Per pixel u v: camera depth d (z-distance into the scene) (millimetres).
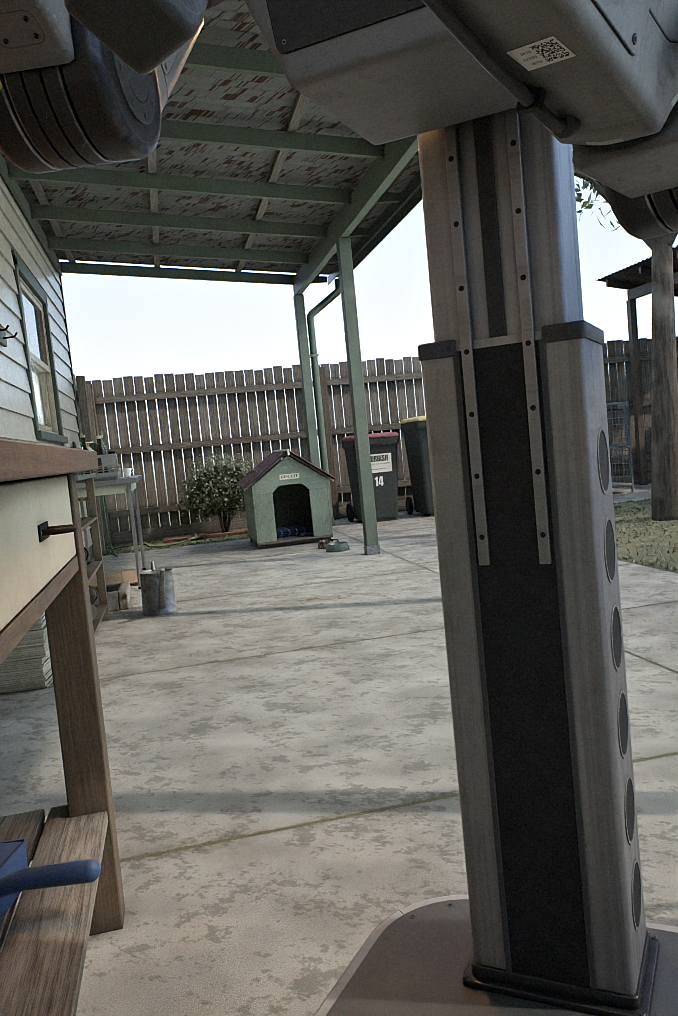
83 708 1451
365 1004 842
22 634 879
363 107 703
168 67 589
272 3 632
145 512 8795
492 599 808
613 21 324
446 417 809
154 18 188
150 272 7658
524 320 762
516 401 777
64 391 6885
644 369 10038
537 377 766
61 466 1002
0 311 4401
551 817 807
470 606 819
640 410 9810
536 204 756
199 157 5061
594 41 321
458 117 745
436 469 819
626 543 5393
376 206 5962
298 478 7039
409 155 4325
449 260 796
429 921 973
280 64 650
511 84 349
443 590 830
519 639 801
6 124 484
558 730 794
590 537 762
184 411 8875
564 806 800
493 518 799
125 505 8792
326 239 6322
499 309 777
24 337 5051
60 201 5911
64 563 1270
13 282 4924
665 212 466
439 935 944
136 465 8795
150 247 6833
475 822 842
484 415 792
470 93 696
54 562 1168
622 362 9970
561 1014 803
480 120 766
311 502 7074
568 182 789
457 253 783
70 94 470
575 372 752
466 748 837
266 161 5092
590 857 795
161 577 4274
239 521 9040
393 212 5831
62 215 5879
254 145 4483
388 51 615
